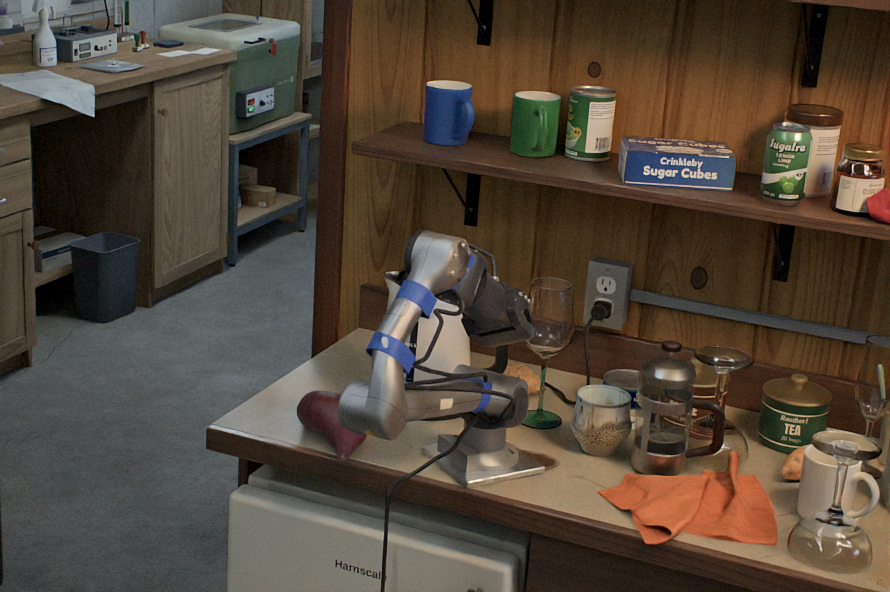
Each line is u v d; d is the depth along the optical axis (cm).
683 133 246.0
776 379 242.1
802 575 199.7
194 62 536.9
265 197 623.0
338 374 256.5
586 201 256.0
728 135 243.1
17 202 462.3
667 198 227.6
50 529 385.2
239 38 577.5
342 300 281.3
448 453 221.1
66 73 499.9
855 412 245.4
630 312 258.5
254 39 586.9
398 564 225.3
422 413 199.4
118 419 452.2
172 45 559.4
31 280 476.0
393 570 226.0
